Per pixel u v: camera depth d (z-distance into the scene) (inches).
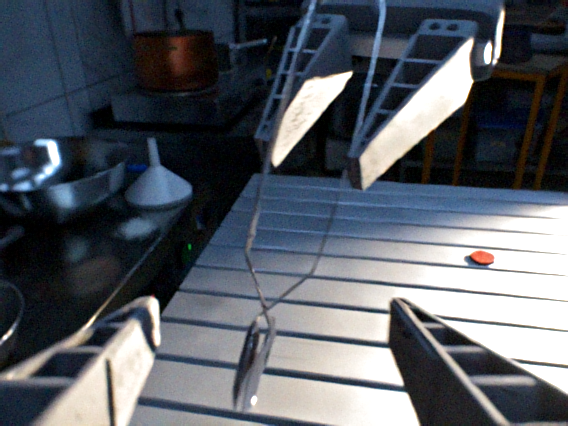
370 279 24.82
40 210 26.61
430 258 26.62
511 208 32.26
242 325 21.64
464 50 6.87
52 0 49.92
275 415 17.15
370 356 19.78
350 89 124.99
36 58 48.20
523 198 33.69
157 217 30.38
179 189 32.54
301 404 17.59
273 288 24.16
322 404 17.58
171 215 30.62
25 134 47.45
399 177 116.92
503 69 71.84
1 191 25.27
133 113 55.69
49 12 49.22
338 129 115.92
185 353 20.02
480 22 7.30
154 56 52.98
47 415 2.96
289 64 7.88
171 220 29.99
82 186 26.85
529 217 31.33
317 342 20.57
